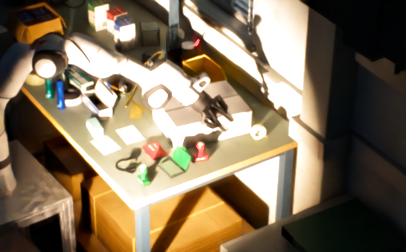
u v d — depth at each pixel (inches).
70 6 190.24
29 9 178.78
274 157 157.93
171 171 149.84
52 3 189.26
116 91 167.51
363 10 34.71
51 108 163.29
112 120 160.87
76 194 181.47
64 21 185.63
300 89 157.15
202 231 163.38
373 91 142.24
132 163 152.03
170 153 154.16
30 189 157.44
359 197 152.69
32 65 142.94
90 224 174.99
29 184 158.42
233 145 156.04
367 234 142.45
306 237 141.75
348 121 147.76
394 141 141.67
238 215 180.00
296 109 157.89
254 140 157.16
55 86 168.43
